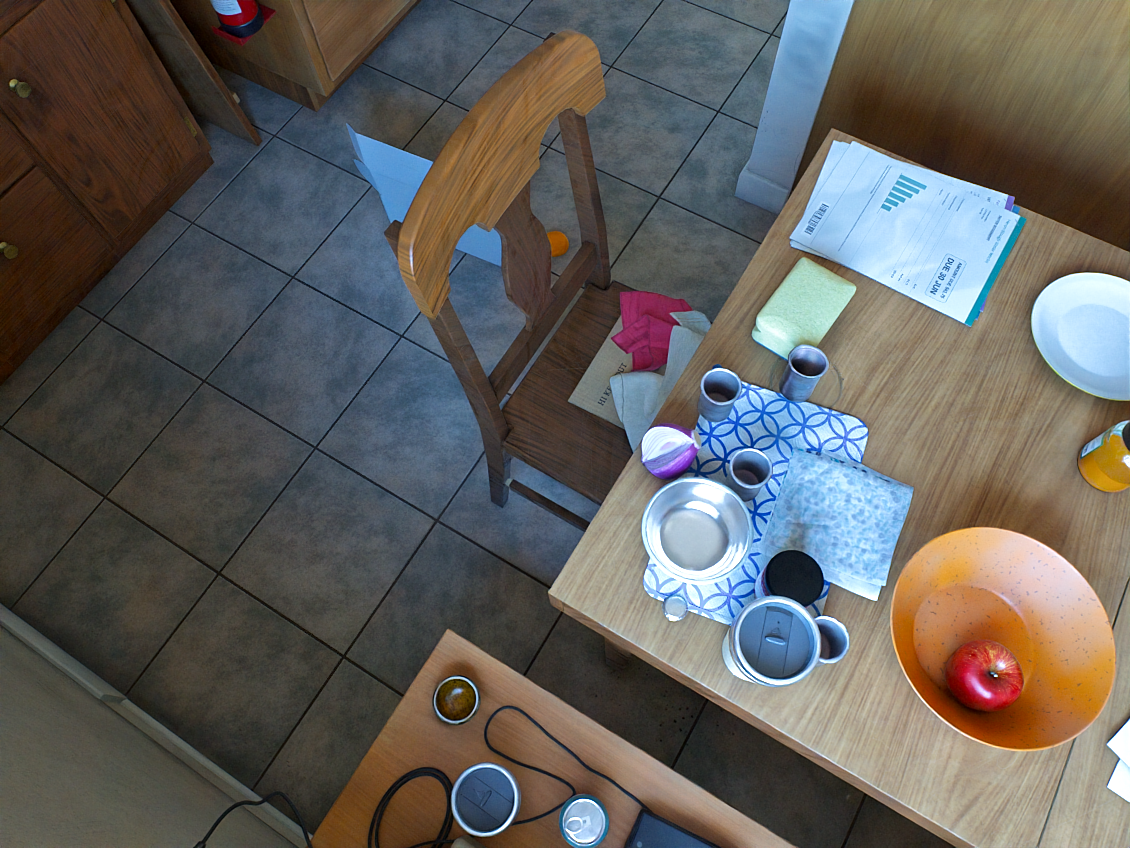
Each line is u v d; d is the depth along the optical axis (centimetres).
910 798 88.8
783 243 118.1
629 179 217.5
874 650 95.1
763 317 107.3
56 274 191.6
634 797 115.5
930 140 171.8
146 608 174.8
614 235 210.4
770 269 116.4
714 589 98.0
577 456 137.4
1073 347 109.5
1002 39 146.3
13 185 172.5
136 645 171.7
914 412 107.0
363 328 201.2
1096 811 87.7
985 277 114.6
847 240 117.6
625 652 137.3
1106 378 107.4
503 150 103.5
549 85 105.4
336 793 159.4
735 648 79.2
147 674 169.3
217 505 183.8
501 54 236.9
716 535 99.0
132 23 179.1
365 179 219.9
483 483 184.3
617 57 235.6
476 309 202.6
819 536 99.4
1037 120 155.4
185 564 178.5
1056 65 144.9
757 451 98.0
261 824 147.3
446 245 99.7
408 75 234.5
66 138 177.3
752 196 211.1
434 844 113.7
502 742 119.3
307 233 213.1
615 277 205.3
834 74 171.2
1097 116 148.5
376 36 226.0
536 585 174.8
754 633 81.2
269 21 204.4
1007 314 112.5
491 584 175.1
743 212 212.4
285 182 220.1
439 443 188.5
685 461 99.1
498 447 143.2
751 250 207.6
